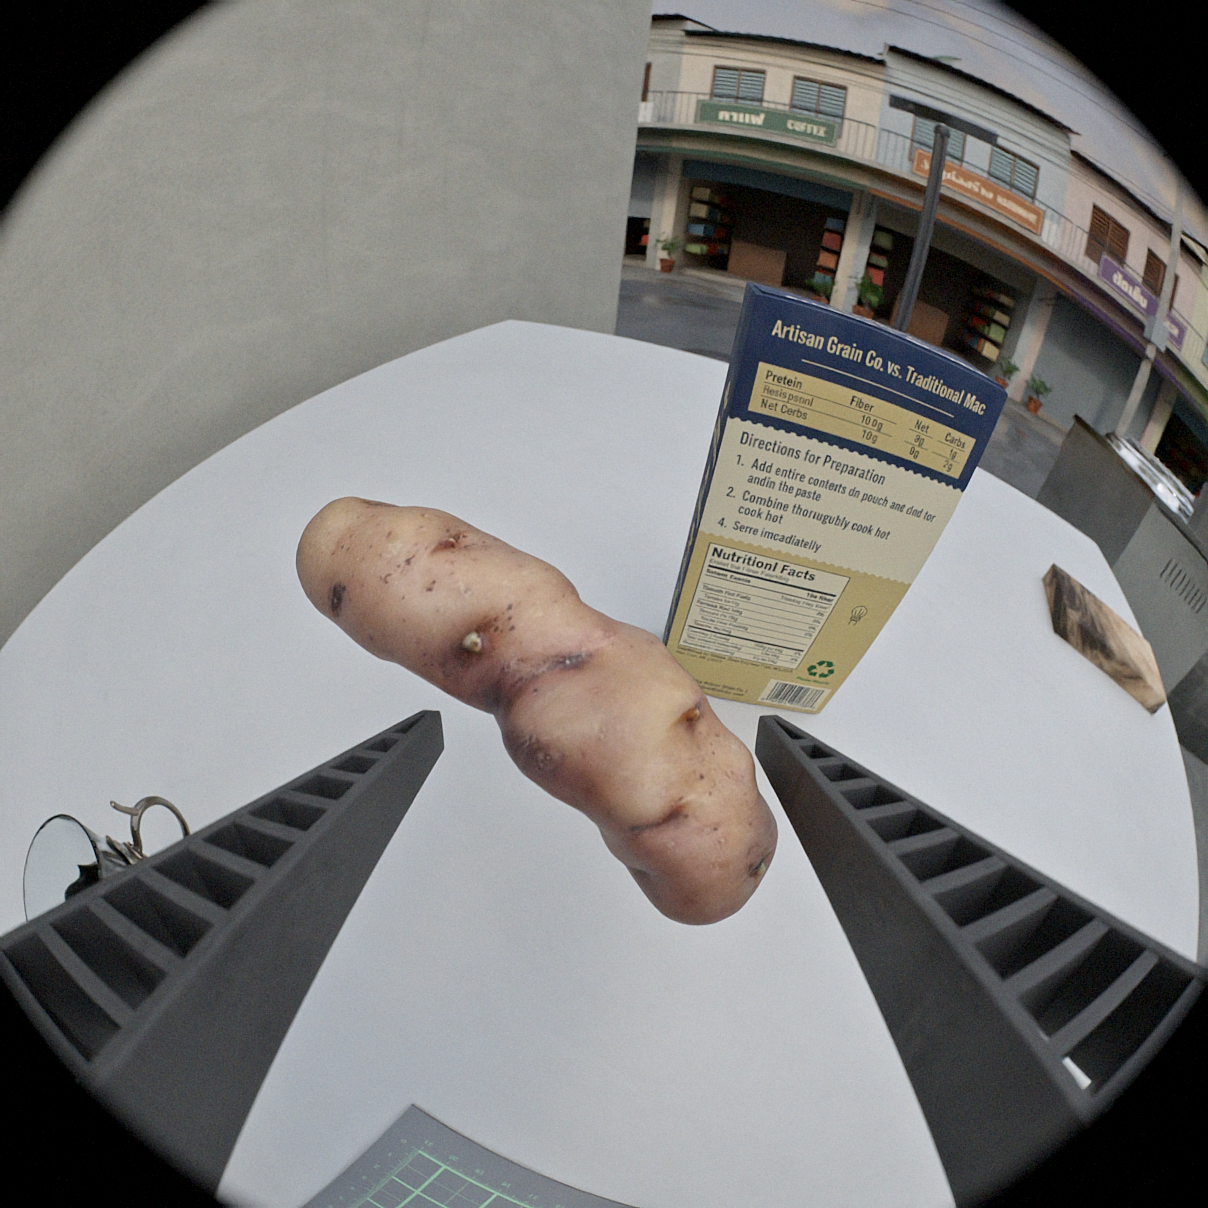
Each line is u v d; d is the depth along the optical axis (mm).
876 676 286
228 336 448
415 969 147
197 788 180
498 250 867
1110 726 252
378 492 383
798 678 239
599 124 848
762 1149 86
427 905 170
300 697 236
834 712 264
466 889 179
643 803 72
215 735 206
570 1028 137
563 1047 130
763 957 163
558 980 153
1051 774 224
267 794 54
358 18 197
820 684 239
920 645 310
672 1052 130
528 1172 77
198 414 463
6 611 216
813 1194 56
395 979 142
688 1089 116
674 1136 97
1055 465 1413
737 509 178
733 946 168
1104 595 413
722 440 161
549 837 202
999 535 460
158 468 431
